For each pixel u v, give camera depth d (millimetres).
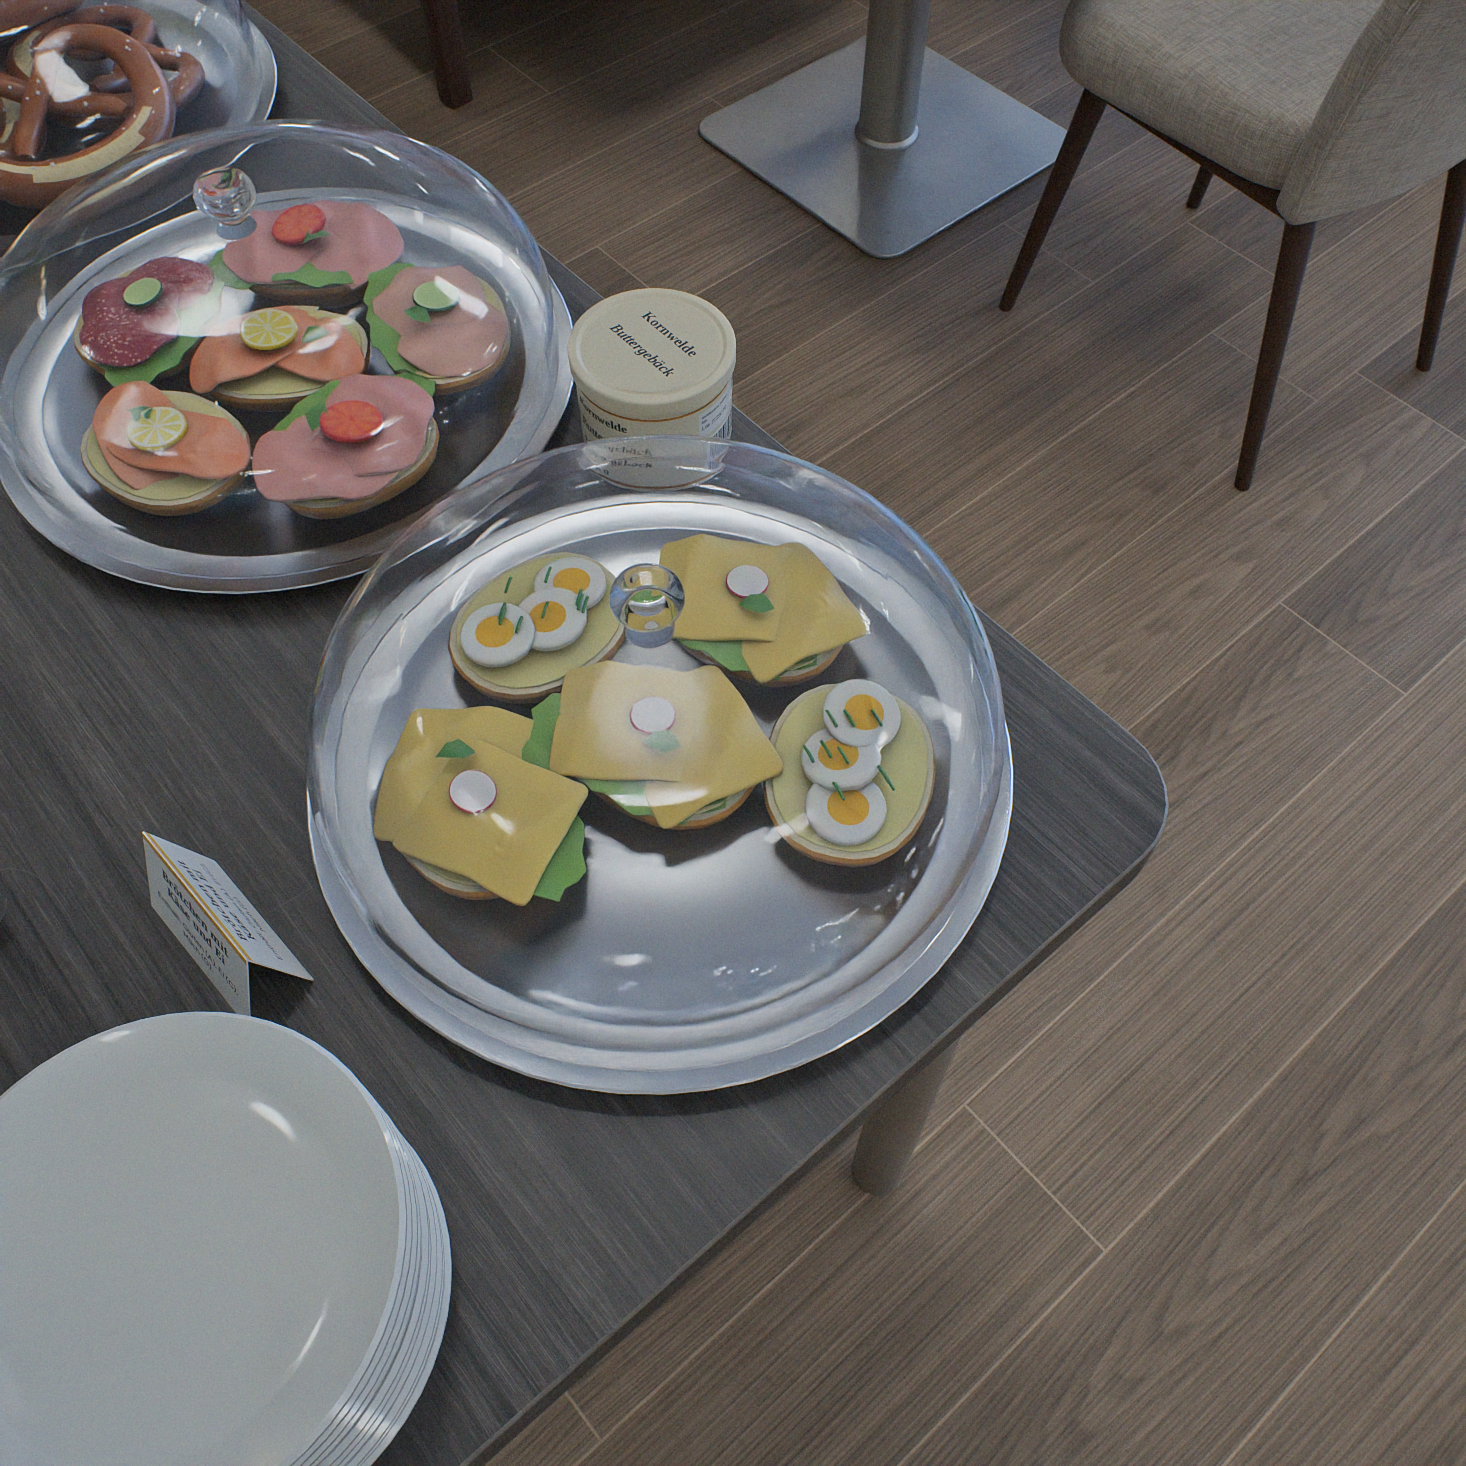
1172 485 1784
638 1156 572
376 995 612
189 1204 473
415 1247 470
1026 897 637
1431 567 1708
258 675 708
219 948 585
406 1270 457
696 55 2326
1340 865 1481
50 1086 485
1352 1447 1175
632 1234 555
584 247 2050
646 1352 1217
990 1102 1340
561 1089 588
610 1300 541
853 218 2069
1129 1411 1191
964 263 2028
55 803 666
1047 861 648
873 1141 1156
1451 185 1690
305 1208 472
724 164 2160
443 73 2191
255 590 720
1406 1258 1259
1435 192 2117
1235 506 1764
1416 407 1862
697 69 2303
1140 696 1602
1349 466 1802
